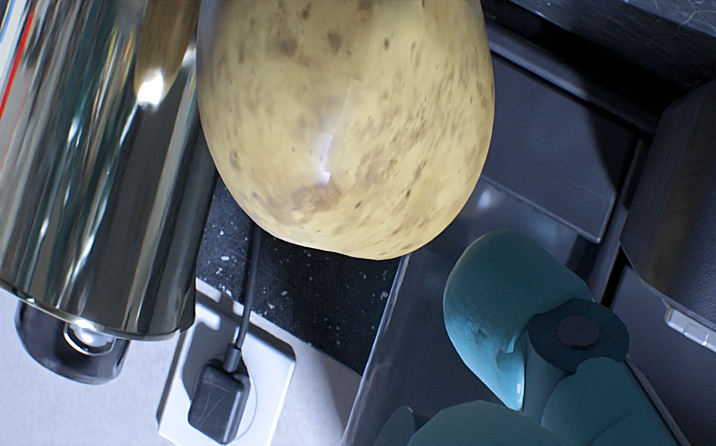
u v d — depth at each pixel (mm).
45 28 343
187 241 370
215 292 808
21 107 345
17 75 347
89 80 340
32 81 344
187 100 352
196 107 355
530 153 390
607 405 165
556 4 337
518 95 389
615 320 181
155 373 820
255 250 772
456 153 269
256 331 802
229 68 235
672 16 248
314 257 775
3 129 347
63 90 340
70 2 340
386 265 765
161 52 343
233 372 781
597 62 451
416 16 239
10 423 846
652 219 270
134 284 355
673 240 244
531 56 388
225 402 775
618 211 384
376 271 767
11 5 358
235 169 243
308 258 776
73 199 342
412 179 259
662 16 255
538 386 177
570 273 189
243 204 251
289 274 780
